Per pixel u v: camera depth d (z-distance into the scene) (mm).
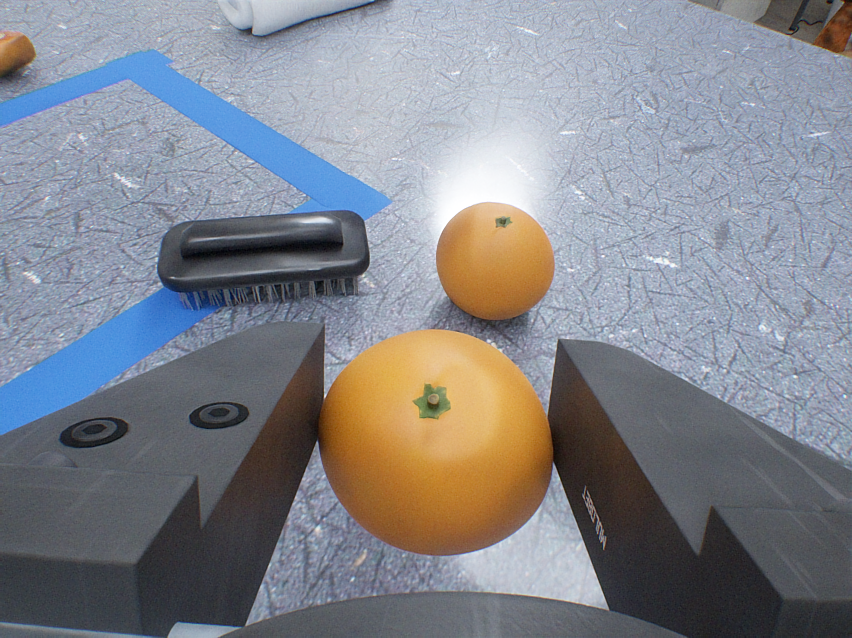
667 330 258
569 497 109
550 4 511
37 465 56
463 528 106
